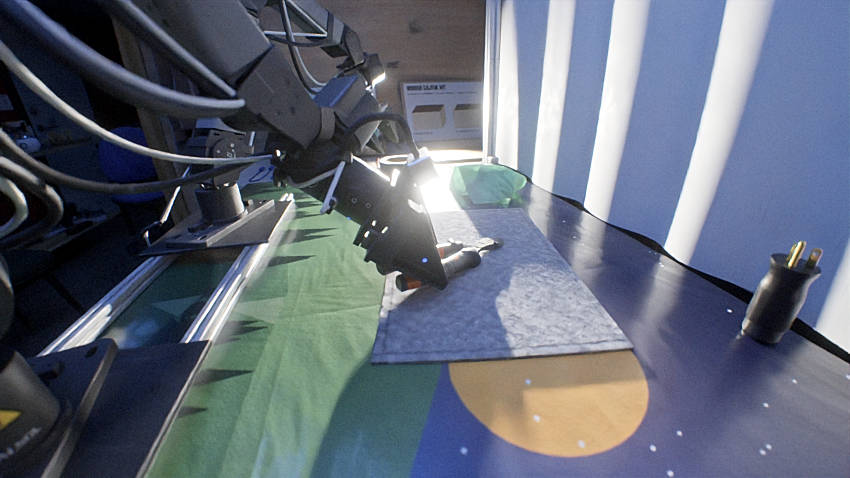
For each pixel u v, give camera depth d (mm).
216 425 203
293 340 285
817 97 238
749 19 272
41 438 145
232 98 205
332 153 302
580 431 195
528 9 684
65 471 144
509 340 273
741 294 1484
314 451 189
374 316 316
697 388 215
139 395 194
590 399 217
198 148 434
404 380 242
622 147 465
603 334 273
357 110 329
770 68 263
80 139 2012
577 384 230
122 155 2038
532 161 762
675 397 211
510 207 596
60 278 1811
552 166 657
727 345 251
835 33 218
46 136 2195
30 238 160
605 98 499
